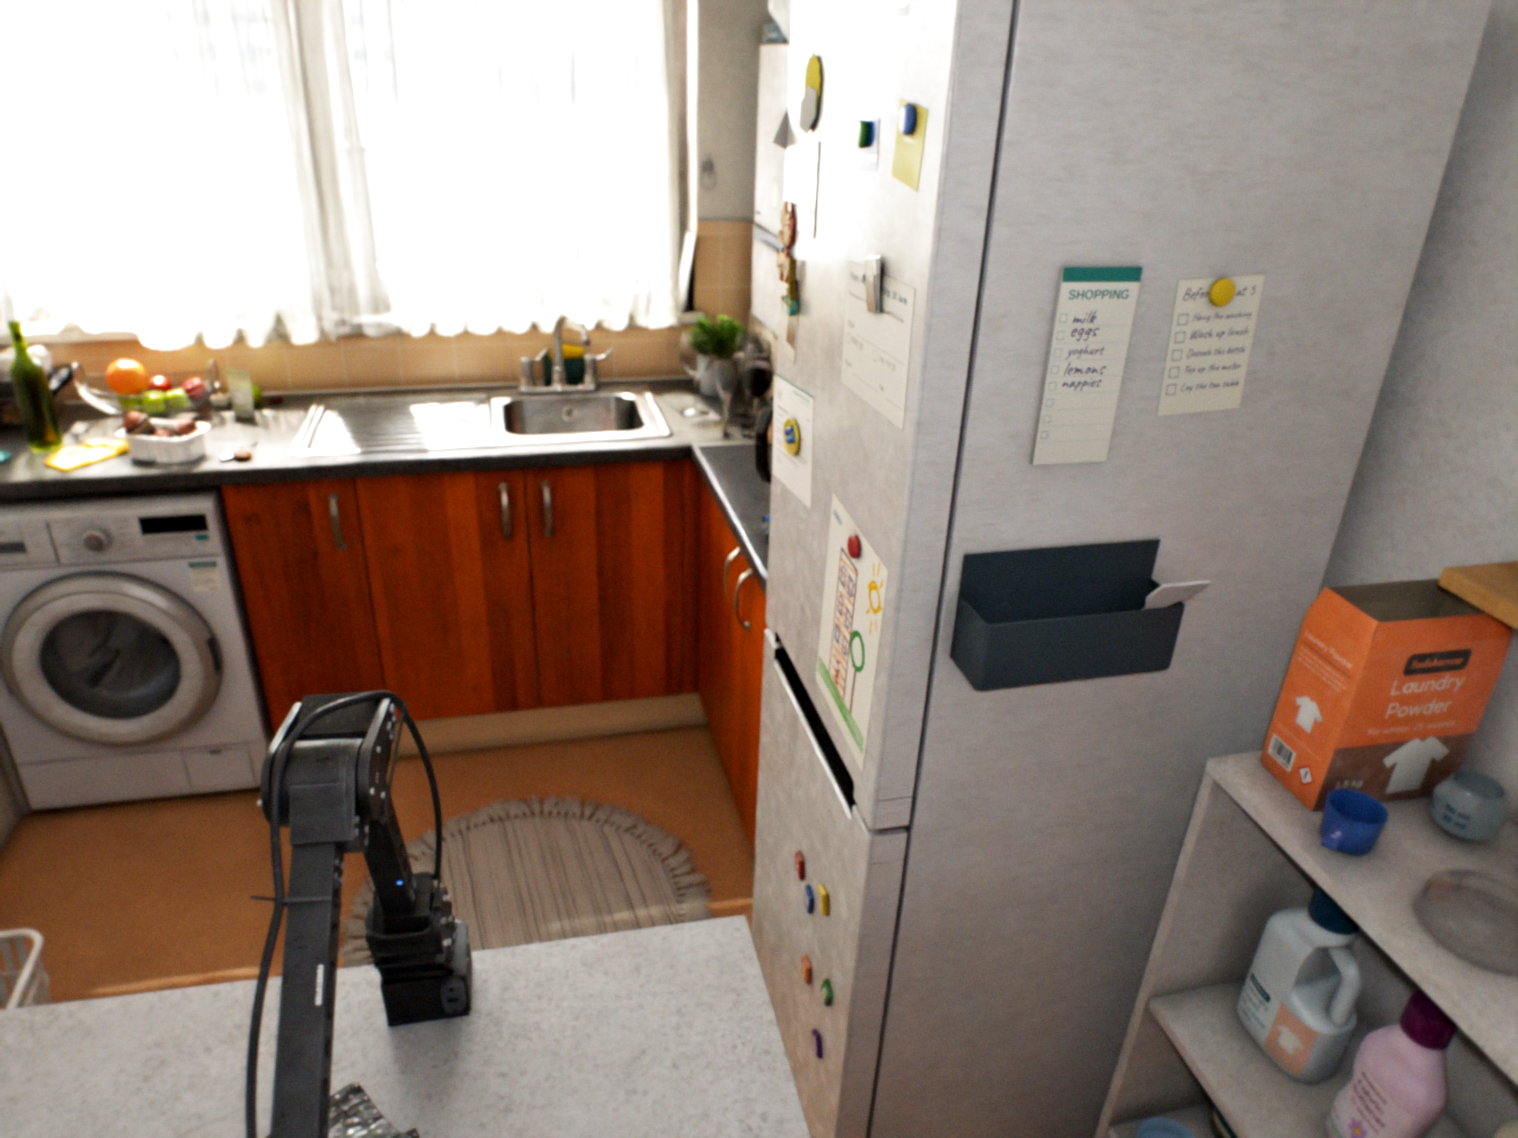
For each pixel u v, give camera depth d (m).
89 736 2.465
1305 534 1.245
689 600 2.784
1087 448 1.109
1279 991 1.240
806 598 1.501
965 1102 1.608
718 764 2.879
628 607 2.750
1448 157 1.125
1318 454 1.195
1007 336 1.035
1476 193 1.096
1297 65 0.977
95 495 2.329
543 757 2.881
